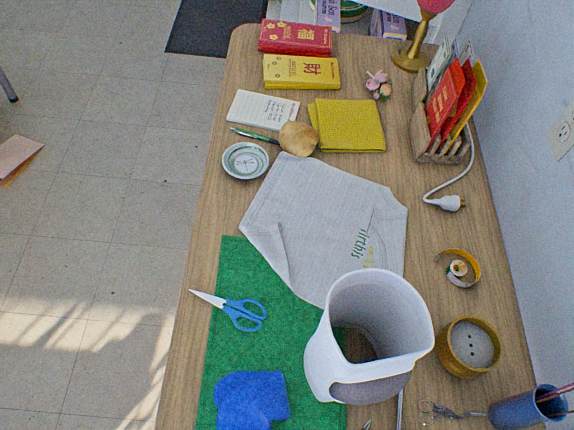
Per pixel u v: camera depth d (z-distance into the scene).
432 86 0.982
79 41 2.211
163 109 2.006
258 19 2.414
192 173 1.826
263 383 0.659
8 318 1.442
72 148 1.842
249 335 0.713
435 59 0.970
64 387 1.346
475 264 0.813
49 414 1.301
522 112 0.860
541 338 0.739
